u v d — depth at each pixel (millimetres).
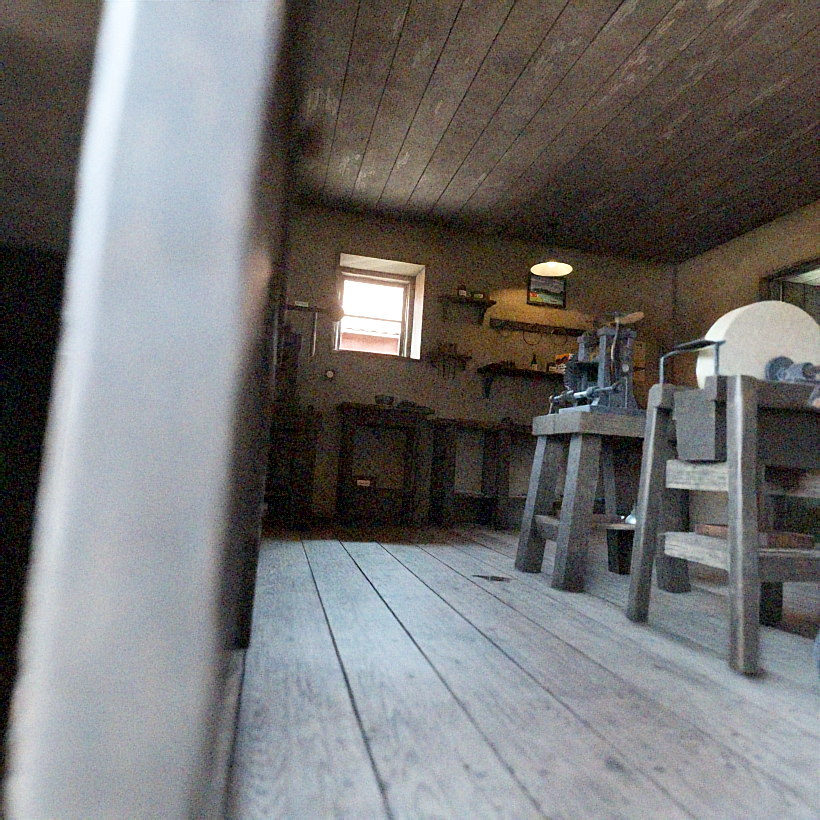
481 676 1281
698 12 2414
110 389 221
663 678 1343
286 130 488
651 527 1812
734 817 805
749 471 1466
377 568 2461
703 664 1467
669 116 3120
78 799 209
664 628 1792
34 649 211
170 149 233
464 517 4629
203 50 240
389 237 4652
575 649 1526
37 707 208
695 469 1708
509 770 901
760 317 1714
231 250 236
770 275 4243
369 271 4908
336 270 4513
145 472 222
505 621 1749
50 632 210
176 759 217
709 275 4866
